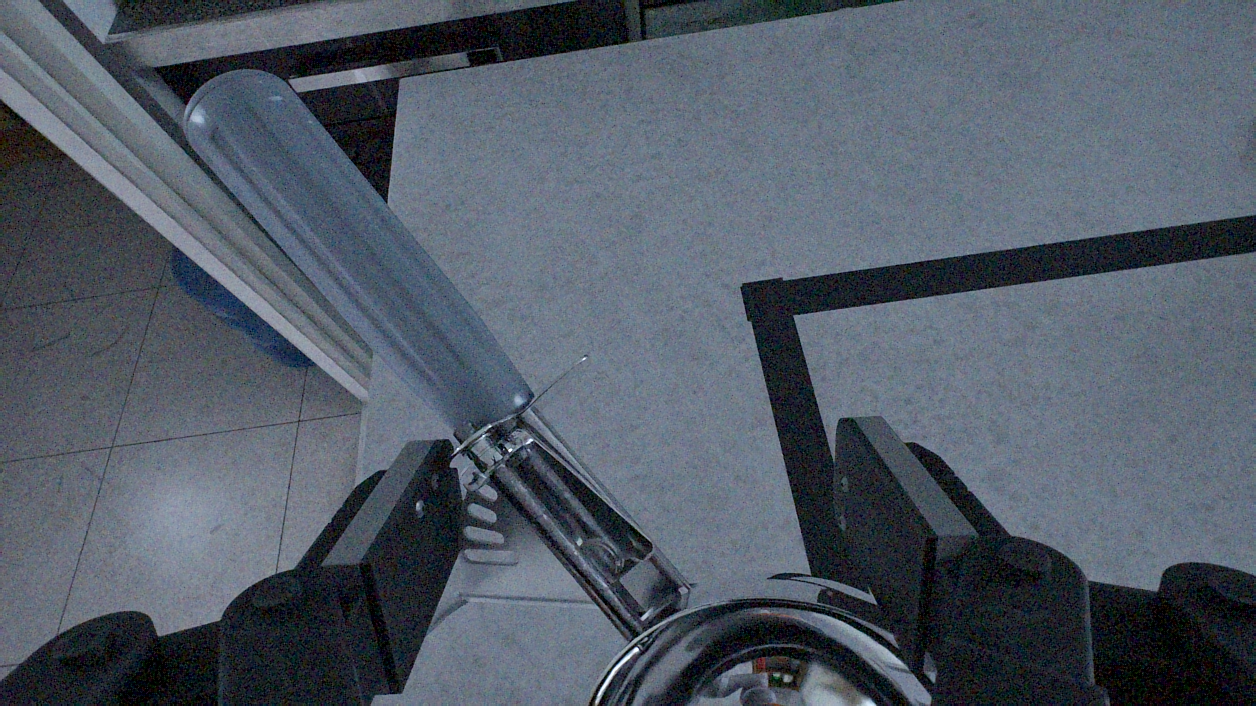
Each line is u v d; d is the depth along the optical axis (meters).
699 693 0.134
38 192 1.940
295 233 0.120
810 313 0.496
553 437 0.118
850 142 0.573
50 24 0.659
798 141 0.579
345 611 0.080
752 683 0.135
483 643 0.407
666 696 0.131
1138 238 0.499
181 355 1.609
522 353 0.503
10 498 1.468
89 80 0.700
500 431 0.118
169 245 1.787
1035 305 0.481
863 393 0.461
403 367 0.117
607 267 0.534
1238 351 0.449
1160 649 0.067
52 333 1.681
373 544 0.086
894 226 0.526
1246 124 0.540
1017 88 0.584
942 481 0.099
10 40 0.649
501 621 0.412
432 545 0.105
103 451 1.502
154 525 1.404
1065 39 0.607
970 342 0.472
